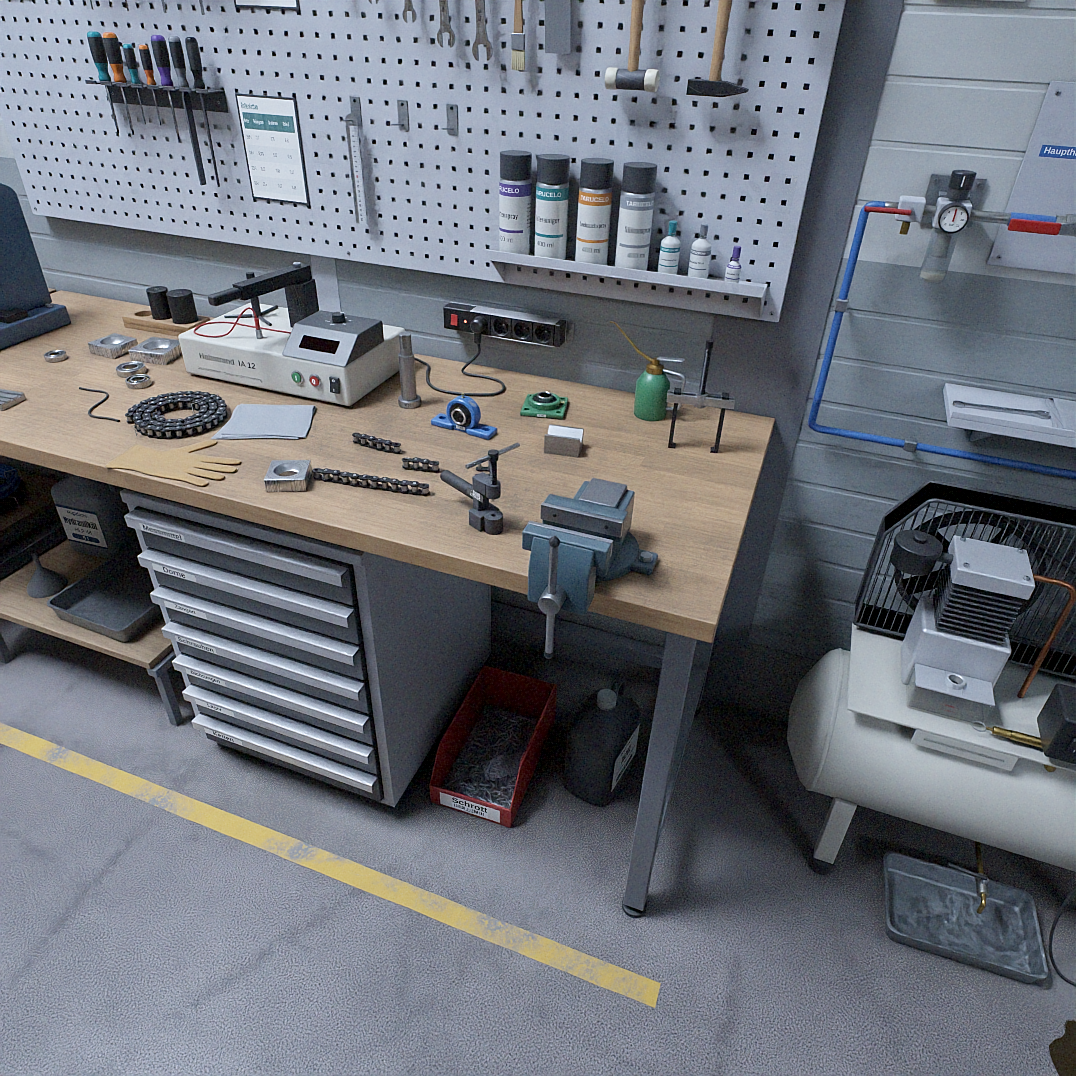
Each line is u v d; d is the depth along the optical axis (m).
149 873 1.729
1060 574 1.658
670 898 1.716
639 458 1.526
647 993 1.549
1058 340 1.432
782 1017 1.520
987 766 1.499
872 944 1.644
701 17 1.341
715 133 1.426
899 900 1.726
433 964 1.584
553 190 1.511
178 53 1.680
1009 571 1.410
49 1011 1.491
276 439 1.547
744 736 2.104
